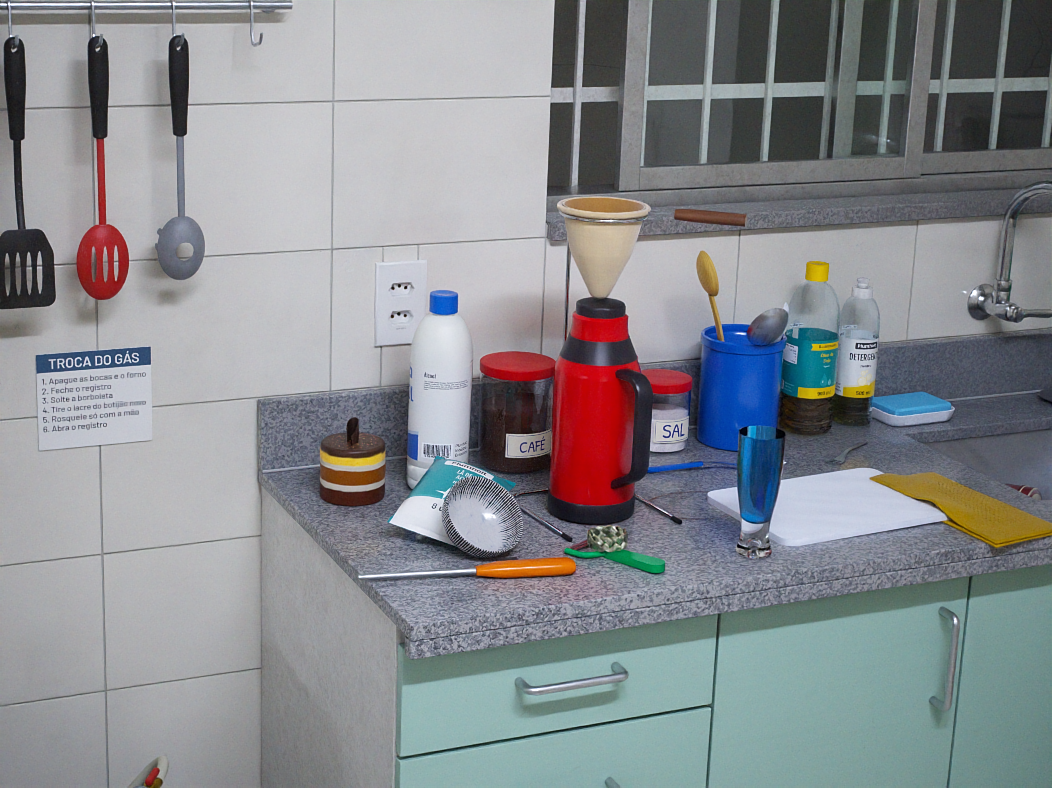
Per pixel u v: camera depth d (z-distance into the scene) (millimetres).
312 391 2682
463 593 2271
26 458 2538
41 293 2410
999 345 3140
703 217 2411
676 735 2424
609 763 2393
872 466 2788
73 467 2568
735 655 2429
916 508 2585
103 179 2410
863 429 2960
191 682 2724
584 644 2329
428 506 2420
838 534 2490
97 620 2640
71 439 2553
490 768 2321
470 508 2421
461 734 2291
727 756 2467
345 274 2655
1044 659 2653
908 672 2557
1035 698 2666
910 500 2615
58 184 2459
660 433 2791
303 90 2561
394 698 2260
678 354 2915
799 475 2736
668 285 2875
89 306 2518
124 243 2443
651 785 2429
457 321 2546
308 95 2565
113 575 2632
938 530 2540
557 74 4033
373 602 2298
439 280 2717
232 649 2737
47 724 2650
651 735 2408
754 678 2452
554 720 2341
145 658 2685
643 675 2378
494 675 2288
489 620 2215
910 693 2568
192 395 2610
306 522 2494
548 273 2786
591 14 4029
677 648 2389
